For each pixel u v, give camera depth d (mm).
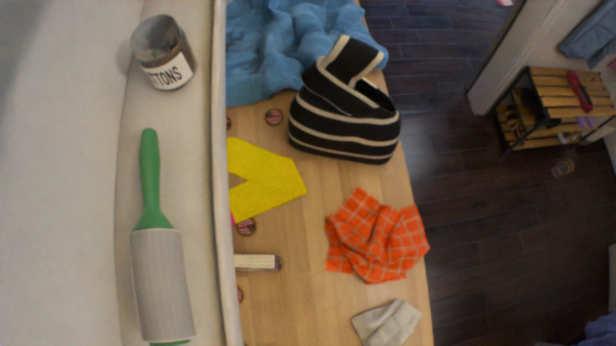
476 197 1618
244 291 651
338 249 666
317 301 638
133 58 408
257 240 682
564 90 1204
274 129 754
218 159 333
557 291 1410
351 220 679
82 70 290
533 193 1598
